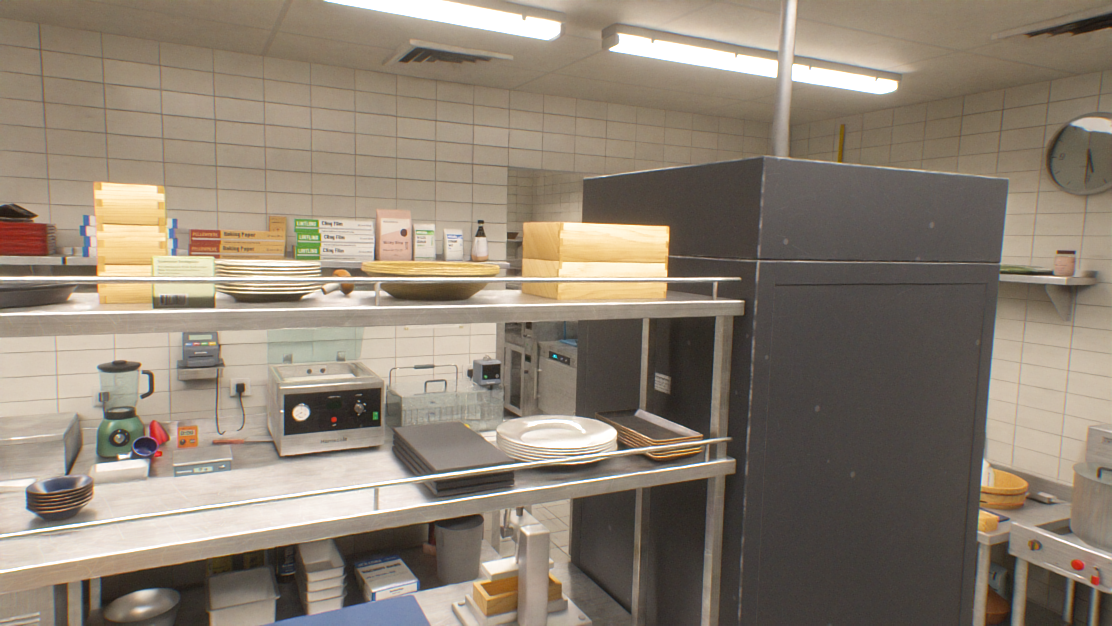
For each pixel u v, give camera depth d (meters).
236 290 1.090
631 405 1.808
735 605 1.479
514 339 6.902
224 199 3.246
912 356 1.633
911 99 3.816
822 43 2.792
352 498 1.176
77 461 2.873
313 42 2.995
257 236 3.108
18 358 2.974
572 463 1.318
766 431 1.457
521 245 8.239
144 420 3.196
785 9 1.427
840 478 1.568
